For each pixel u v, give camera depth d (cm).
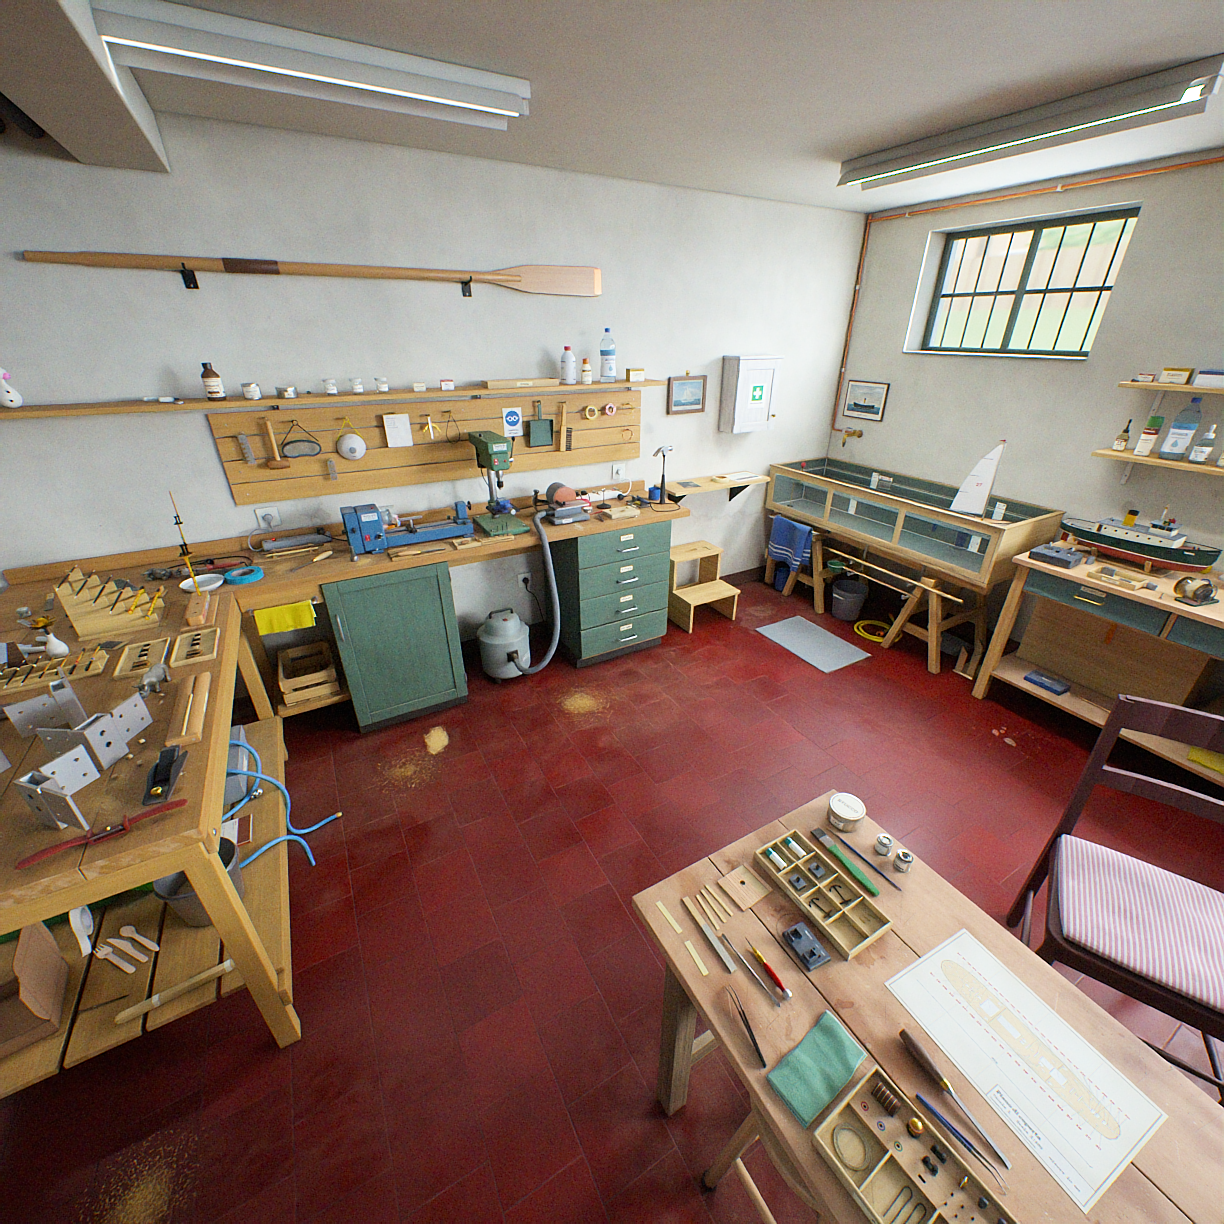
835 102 174.7
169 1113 136.7
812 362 368.5
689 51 142.9
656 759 249.6
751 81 160.1
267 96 171.9
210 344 213.8
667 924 100.3
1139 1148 73.1
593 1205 122.7
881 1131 73.6
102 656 163.2
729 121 191.1
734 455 367.1
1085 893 138.1
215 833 117.6
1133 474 261.2
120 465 214.8
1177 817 221.0
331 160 209.9
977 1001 89.0
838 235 338.4
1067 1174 70.8
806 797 229.7
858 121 190.6
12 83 120.3
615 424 312.0
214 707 144.1
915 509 297.3
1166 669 242.0
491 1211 121.8
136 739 132.8
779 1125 75.1
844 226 337.9
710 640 344.9
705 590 359.2
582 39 137.2
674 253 291.4
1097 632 261.2
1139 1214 67.6
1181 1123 75.4
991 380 304.6
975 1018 86.8
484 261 248.9
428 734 264.3
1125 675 255.4
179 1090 140.9
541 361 279.3
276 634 268.4
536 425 286.2
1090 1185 69.9
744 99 172.7
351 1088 141.4
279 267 211.2
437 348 253.5
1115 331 255.3
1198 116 184.9
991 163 238.3
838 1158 71.9
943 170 213.9
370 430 251.5
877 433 371.6
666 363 314.8
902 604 384.2
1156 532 235.7
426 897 188.8
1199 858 203.9
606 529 280.4
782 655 329.4
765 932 99.1
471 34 135.0
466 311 253.4
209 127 191.0
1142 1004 159.6
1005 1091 78.5
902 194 293.8
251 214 204.9
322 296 225.0
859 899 102.9
